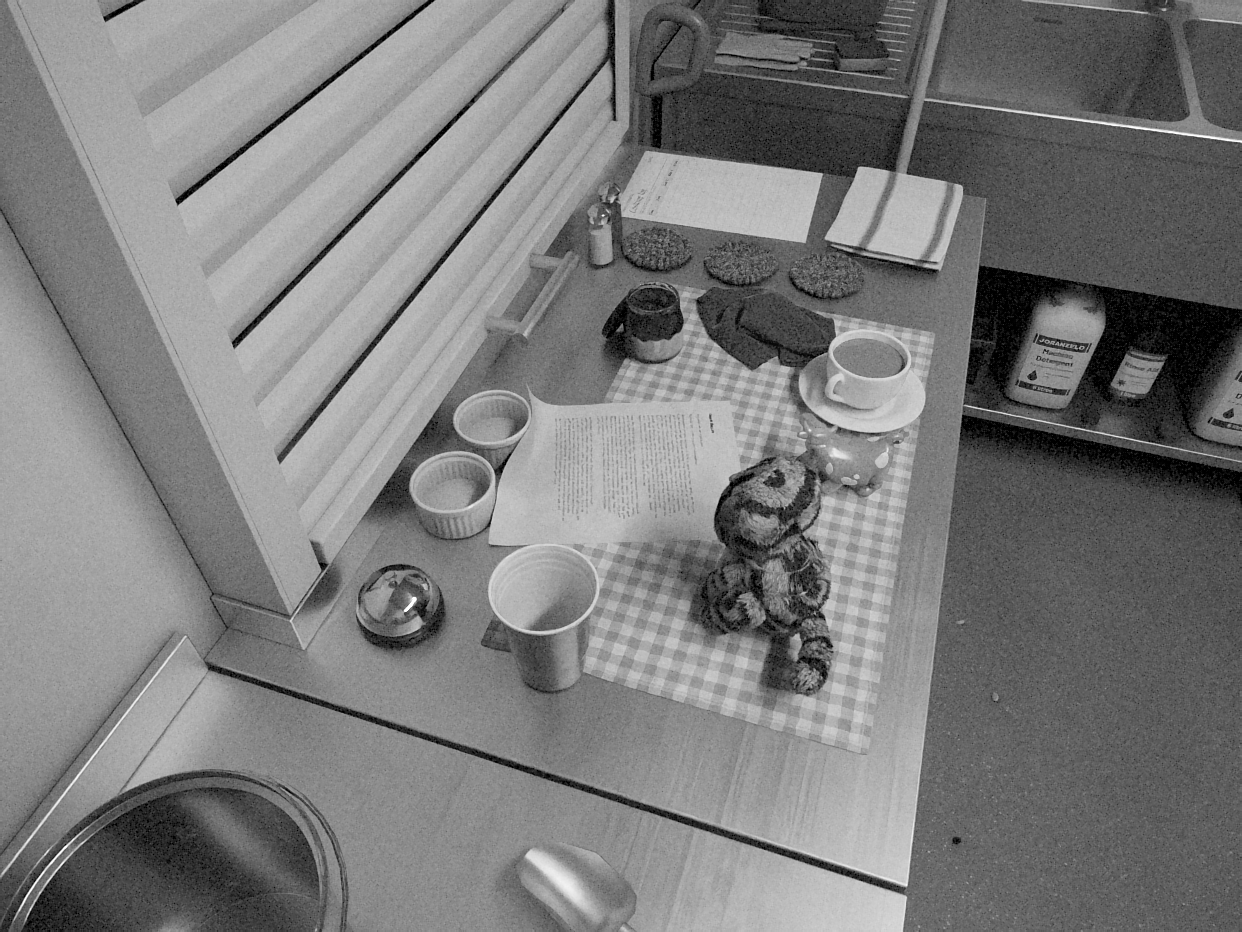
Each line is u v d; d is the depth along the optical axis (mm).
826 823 759
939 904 1570
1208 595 2006
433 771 794
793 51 1792
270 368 764
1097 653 1908
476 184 1055
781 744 808
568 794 778
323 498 878
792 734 814
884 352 1081
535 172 1192
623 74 1409
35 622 674
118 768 773
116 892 618
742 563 838
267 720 828
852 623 894
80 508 690
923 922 1550
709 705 834
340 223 833
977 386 2152
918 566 942
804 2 1894
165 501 768
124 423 702
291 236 765
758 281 1282
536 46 1140
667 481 1024
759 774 789
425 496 1003
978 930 1541
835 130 1770
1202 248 1702
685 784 784
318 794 780
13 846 692
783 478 780
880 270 1304
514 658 871
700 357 1172
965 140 1704
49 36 483
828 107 1737
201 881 678
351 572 932
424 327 993
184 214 651
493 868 737
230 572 822
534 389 1135
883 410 1090
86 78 510
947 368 1156
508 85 1081
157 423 687
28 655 674
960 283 1281
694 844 749
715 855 742
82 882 588
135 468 735
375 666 866
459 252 1044
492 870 736
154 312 599
